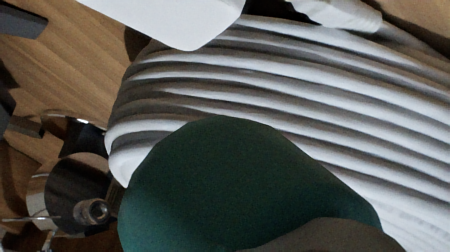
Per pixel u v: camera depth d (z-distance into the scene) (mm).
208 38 201
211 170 86
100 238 607
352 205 83
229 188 83
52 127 544
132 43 395
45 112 529
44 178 514
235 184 83
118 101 347
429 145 287
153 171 90
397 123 287
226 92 298
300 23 297
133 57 409
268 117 290
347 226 79
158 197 87
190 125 93
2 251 610
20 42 440
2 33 437
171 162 89
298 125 287
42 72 470
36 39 429
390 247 76
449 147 290
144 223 88
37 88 497
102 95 472
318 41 295
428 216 293
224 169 85
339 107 289
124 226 92
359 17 289
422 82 290
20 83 499
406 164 286
